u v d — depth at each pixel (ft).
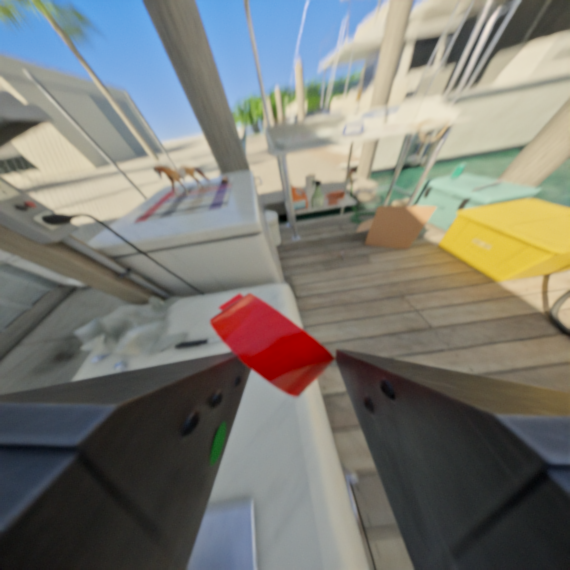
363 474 2.009
